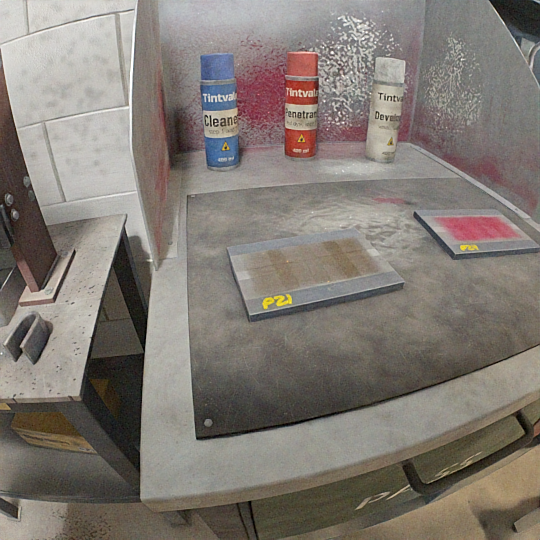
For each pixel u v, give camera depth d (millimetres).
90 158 687
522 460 886
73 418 399
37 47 513
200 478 184
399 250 380
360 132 754
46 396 350
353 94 695
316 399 228
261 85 651
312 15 577
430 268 351
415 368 245
